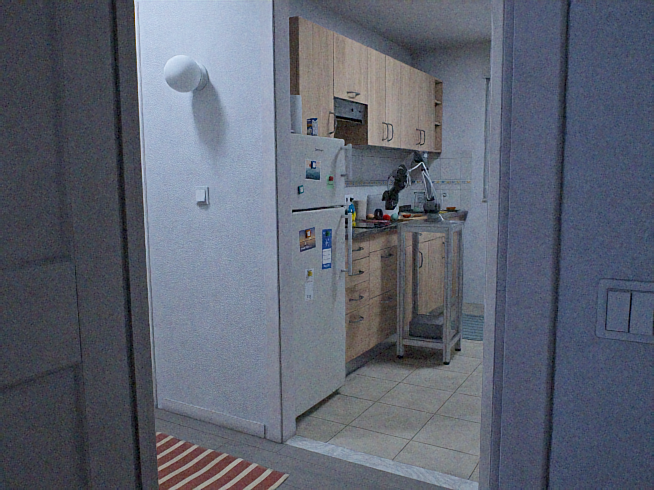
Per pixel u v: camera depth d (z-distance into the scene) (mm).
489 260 2006
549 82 740
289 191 2523
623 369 748
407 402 3057
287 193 2510
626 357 744
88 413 1164
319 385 2956
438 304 4786
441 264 4794
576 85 737
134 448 1331
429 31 4696
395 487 2215
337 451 2514
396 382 3358
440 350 3970
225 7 2480
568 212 760
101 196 1163
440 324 3713
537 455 805
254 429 2669
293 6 3667
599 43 718
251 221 2543
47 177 1061
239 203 2566
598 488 781
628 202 722
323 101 3430
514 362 809
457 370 3554
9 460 1022
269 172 2445
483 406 2079
